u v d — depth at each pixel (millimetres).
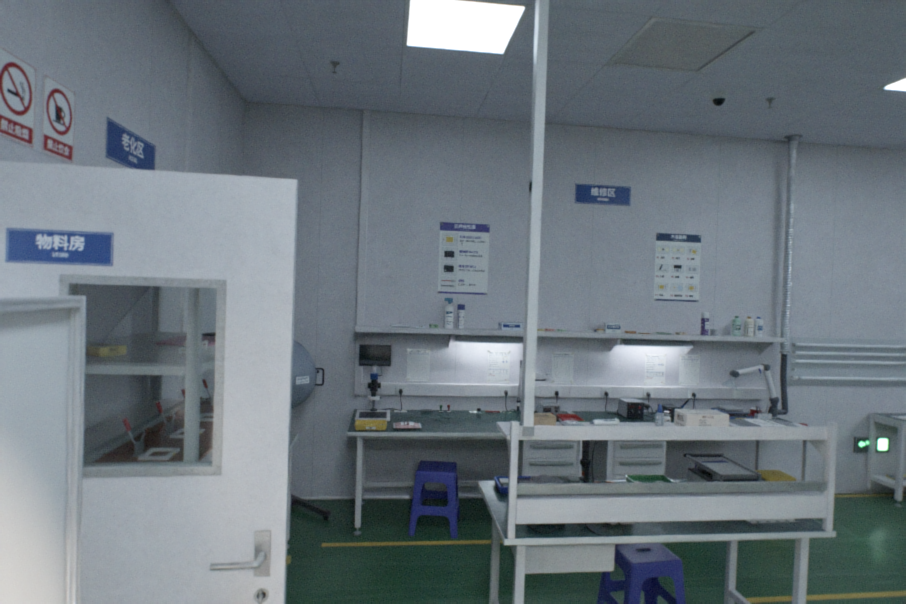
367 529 4105
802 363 5142
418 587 3333
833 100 4010
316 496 4654
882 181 5219
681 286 4999
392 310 4700
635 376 4965
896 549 4048
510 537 2322
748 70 3542
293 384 3985
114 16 2393
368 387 4476
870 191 5206
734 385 5079
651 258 4962
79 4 2125
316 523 4176
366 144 4610
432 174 4718
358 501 4001
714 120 4573
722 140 5021
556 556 2485
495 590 2922
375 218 4669
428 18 3014
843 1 2678
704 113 4408
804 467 4421
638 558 2829
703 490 2425
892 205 5236
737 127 4737
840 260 5182
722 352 5059
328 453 4659
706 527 2501
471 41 3278
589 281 4898
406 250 4704
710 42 3183
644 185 4942
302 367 4046
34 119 1878
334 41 3341
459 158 4743
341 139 4624
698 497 2422
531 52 3400
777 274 5109
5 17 1724
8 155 1763
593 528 2453
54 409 1025
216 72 3786
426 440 4754
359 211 4652
